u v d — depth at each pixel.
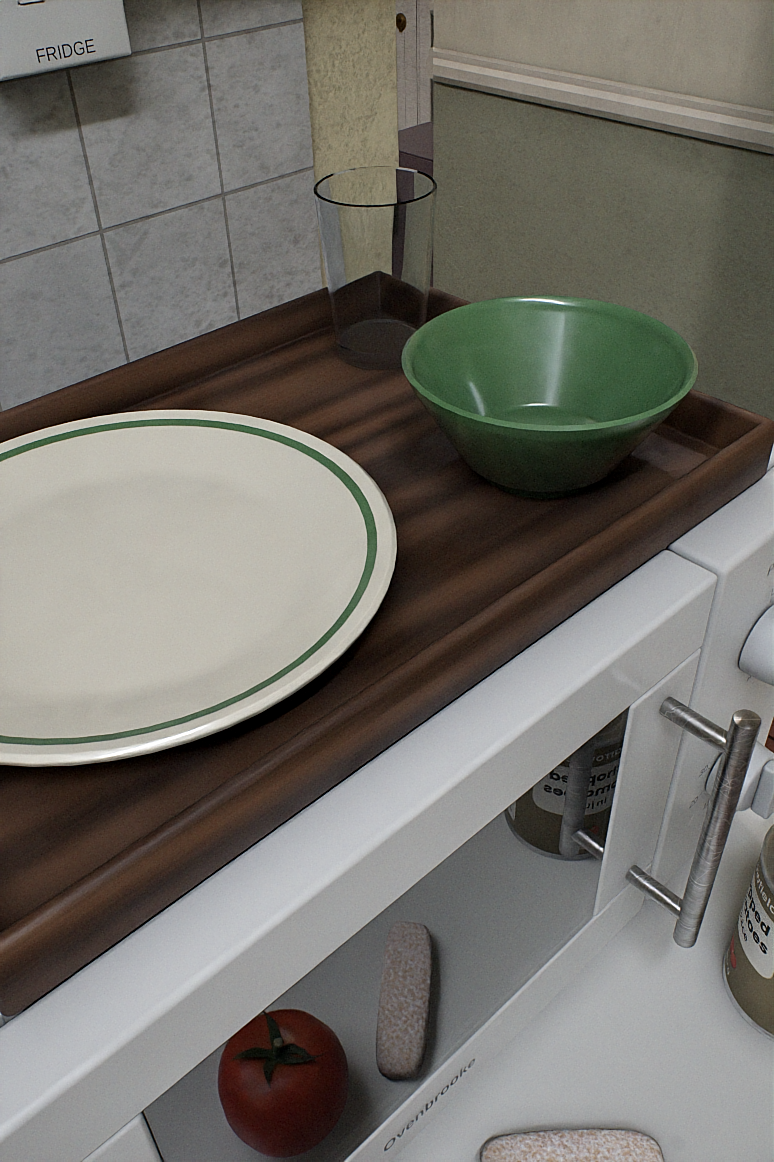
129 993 0.292
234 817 0.314
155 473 0.479
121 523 0.448
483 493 0.471
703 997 0.563
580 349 0.499
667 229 1.839
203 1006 0.302
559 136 1.924
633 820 0.504
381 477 0.484
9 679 0.372
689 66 1.670
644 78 1.740
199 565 0.423
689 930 0.515
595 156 1.884
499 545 0.439
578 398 0.501
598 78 1.806
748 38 1.579
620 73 1.770
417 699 0.357
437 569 0.427
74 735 0.337
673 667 0.444
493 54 1.953
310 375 0.569
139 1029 0.285
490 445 0.423
